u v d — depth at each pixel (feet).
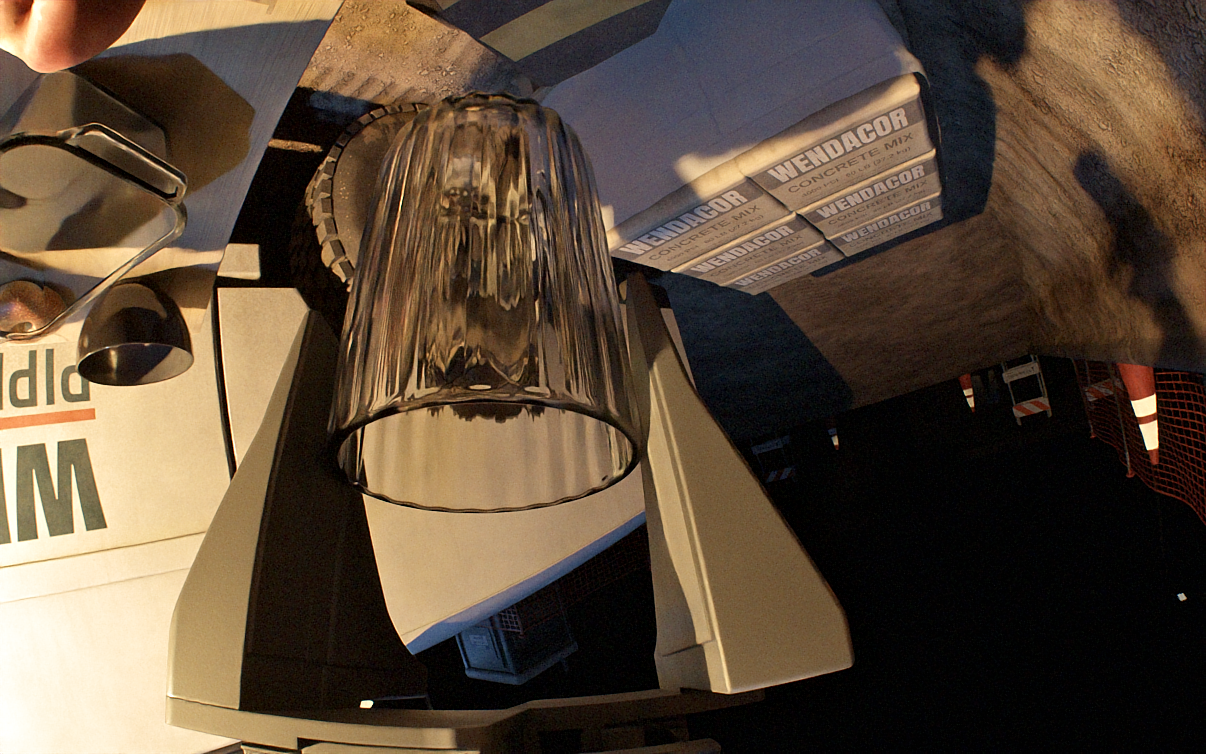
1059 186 4.557
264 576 0.252
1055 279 7.925
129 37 0.533
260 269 2.832
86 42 0.351
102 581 1.745
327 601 0.320
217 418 2.427
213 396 2.437
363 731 0.208
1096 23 1.712
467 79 4.078
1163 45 1.323
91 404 1.919
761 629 0.229
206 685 0.214
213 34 0.625
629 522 4.640
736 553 0.248
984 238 9.377
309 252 3.510
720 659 0.225
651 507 0.372
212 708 0.208
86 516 1.780
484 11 2.387
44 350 1.760
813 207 3.958
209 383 2.435
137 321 1.105
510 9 2.422
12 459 1.543
